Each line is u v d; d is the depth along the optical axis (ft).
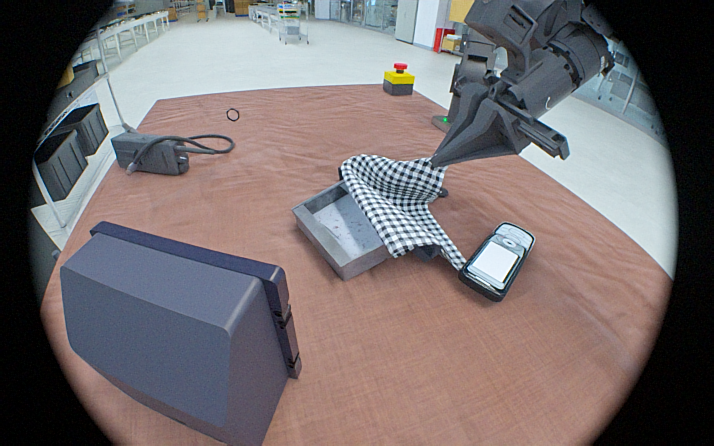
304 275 0.945
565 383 0.689
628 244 1.145
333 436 0.595
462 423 0.622
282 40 24.264
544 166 7.538
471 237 1.133
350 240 1.055
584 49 0.715
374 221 0.945
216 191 1.291
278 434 0.591
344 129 1.916
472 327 0.823
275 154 1.593
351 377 0.701
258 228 1.112
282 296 0.466
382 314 0.846
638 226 5.662
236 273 0.435
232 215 1.165
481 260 0.935
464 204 1.307
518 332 0.812
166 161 1.311
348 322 0.821
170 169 1.340
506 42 0.708
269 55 18.076
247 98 2.367
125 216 1.125
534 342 0.786
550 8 0.734
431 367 0.728
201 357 0.378
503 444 0.582
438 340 0.789
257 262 0.454
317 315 0.833
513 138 0.826
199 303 0.390
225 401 0.381
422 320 0.837
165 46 22.799
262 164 1.500
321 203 1.170
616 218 5.841
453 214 1.244
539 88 0.775
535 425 0.611
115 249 0.456
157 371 0.399
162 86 12.117
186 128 1.845
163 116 2.021
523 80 0.787
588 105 13.963
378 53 20.253
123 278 0.411
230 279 0.426
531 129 0.763
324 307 0.855
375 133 1.889
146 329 0.392
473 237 1.133
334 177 1.433
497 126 0.867
